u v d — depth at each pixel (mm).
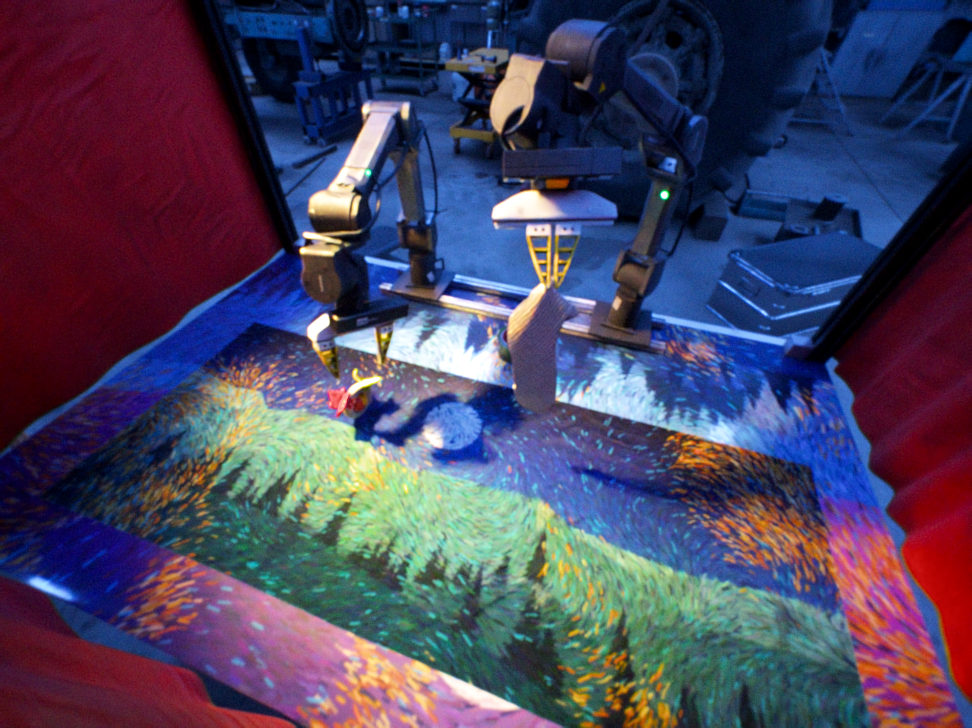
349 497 663
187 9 840
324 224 564
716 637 529
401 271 1127
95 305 817
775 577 581
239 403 804
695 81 2532
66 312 776
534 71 398
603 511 648
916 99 5909
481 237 2993
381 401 809
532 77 400
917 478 640
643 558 597
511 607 551
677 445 738
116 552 603
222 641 525
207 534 621
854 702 485
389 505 654
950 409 589
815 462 715
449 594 562
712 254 2824
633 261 852
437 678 498
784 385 845
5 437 728
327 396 818
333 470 699
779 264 2068
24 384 741
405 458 716
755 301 2085
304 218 3199
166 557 598
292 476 690
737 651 518
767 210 3152
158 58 807
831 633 533
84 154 743
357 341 939
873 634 534
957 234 664
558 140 456
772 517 643
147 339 922
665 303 2416
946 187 640
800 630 535
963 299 626
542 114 417
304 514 643
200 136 917
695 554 602
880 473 689
